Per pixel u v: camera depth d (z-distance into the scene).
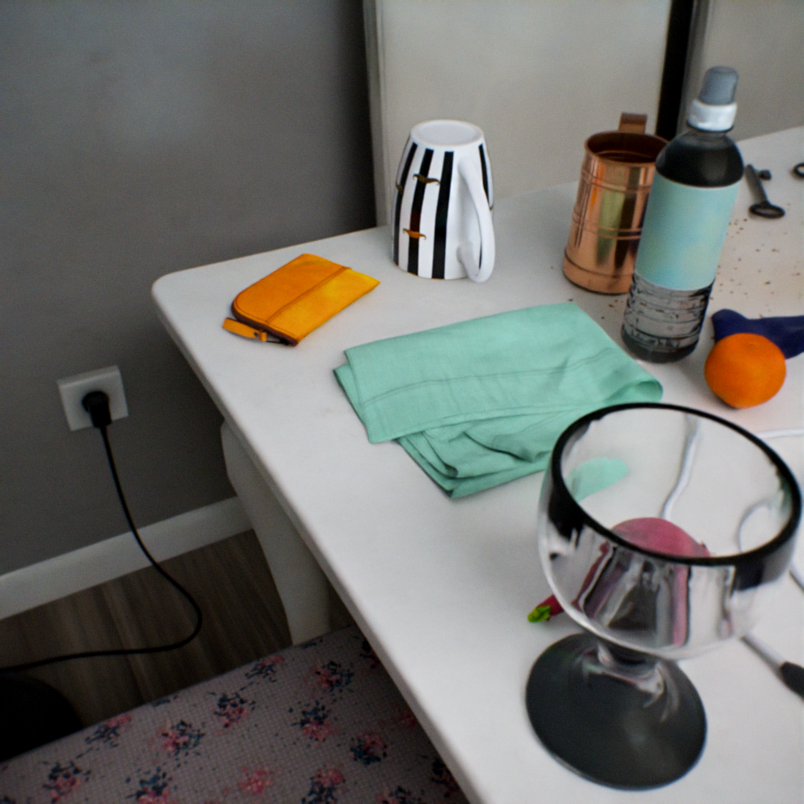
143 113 1.195
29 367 1.308
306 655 0.899
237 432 0.712
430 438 0.678
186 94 1.208
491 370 0.733
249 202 1.334
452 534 0.614
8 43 1.082
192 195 1.286
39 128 1.145
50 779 0.797
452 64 1.217
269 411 0.713
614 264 0.844
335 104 1.318
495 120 1.286
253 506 0.968
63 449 1.407
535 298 0.857
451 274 0.875
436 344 0.747
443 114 1.241
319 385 0.741
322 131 1.330
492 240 0.817
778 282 0.890
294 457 0.671
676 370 0.771
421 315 0.829
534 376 0.729
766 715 0.514
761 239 0.959
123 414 1.403
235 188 1.312
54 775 0.800
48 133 1.153
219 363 0.762
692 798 0.475
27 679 1.392
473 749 0.491
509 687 0.522
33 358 1.303
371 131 1.246
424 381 0.717
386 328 0.811
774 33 1.473
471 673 0.528
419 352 0.737
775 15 1.459
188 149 1.248
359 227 1.451
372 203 1.438
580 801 0.471
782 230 0.976
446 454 0.662
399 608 0.564
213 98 1.228
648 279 0.735
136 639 1.479
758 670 0.537
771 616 0.568
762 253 0.935
